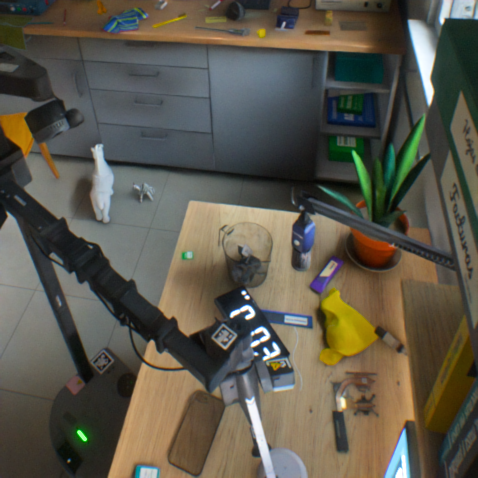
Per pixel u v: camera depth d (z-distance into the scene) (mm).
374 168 1175
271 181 2644
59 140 2721
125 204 2575
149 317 849
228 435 1059
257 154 2489
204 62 2237
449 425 581
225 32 2136
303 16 2213
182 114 2438
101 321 2074
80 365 1662
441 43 490
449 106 451
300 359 1175
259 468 933
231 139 2467
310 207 1083
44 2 2376
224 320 882
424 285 747
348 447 1023
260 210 1537
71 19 2320
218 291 1327
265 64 2179
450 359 526
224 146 2503
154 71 2322
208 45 2182
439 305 720
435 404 567
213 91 2320
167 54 2253
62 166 2828
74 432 1606
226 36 2112
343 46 2006
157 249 2343
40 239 994
